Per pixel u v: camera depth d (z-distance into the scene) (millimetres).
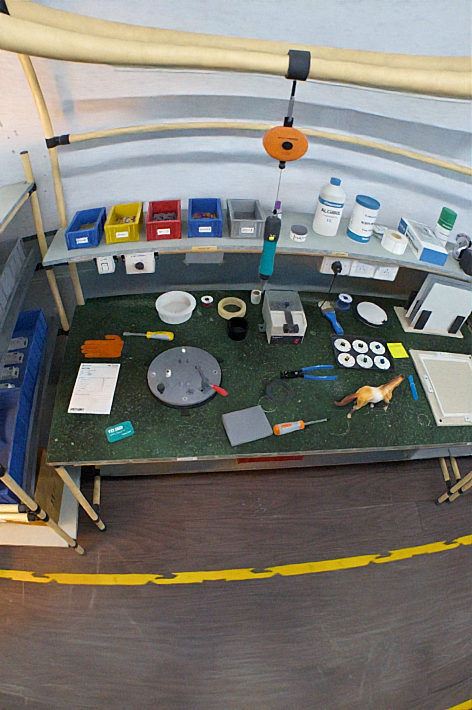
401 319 1579
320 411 1328
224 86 814
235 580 1772
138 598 1699
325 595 1756
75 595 1675
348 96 843
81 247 1080
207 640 1630
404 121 901
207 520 1901
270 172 1138
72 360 1371
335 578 1797
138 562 1780
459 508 2000
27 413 1368
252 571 1797
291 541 1876
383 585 1786
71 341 1416
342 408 1340
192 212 1178
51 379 2029
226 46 607
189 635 1636
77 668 1502
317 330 1511
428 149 979
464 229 1292
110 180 1094
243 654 1608
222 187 1190
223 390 1244
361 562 1839
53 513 1596
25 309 1565
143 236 1125
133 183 1126
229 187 1192
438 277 1350
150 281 1555
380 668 1578
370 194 1207
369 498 2004
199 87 811
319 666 1589
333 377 1387
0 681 1385
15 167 932
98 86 776
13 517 1291
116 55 474
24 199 925
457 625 1672
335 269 1238
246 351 1432
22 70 738
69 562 1748
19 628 1553
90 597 1679
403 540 1901
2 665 1433
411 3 714
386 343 1490
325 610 1721
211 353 1417
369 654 1616
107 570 1749
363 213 1079
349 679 1555
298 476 2041
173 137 971
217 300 1556
